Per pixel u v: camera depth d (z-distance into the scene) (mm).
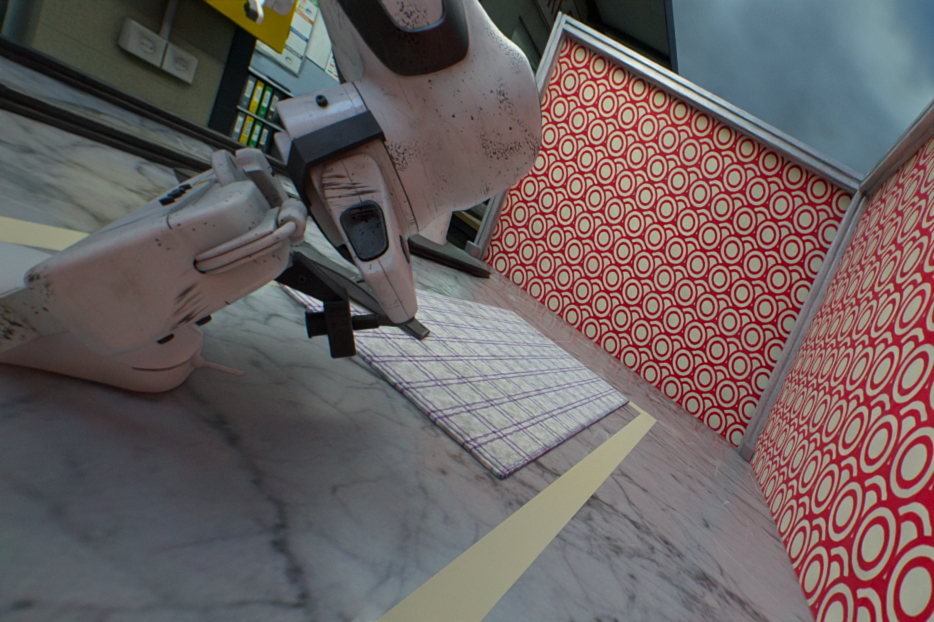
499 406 462
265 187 264
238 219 179
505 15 2774
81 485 163
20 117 384
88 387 199
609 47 1348
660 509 495
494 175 297
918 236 675
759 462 1077
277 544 189
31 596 130
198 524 176
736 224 1277
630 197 1361
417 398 369
